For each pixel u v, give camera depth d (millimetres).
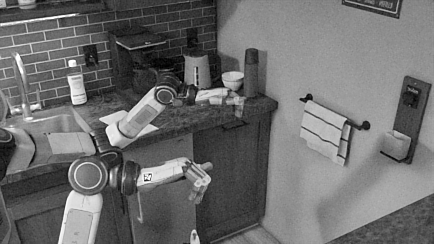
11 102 2393
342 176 2267
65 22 2345
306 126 2277
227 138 2536
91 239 840
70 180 819
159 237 2566
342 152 2172
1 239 1237
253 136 2632
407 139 1844
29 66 2358
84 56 2482
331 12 2016
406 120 1827
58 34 2360
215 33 2840
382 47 1844
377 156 2036
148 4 2204
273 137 2667
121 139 1468
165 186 2420
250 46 2596
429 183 1845
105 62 2559
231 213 2835
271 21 2377
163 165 855
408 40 1735
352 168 2191
